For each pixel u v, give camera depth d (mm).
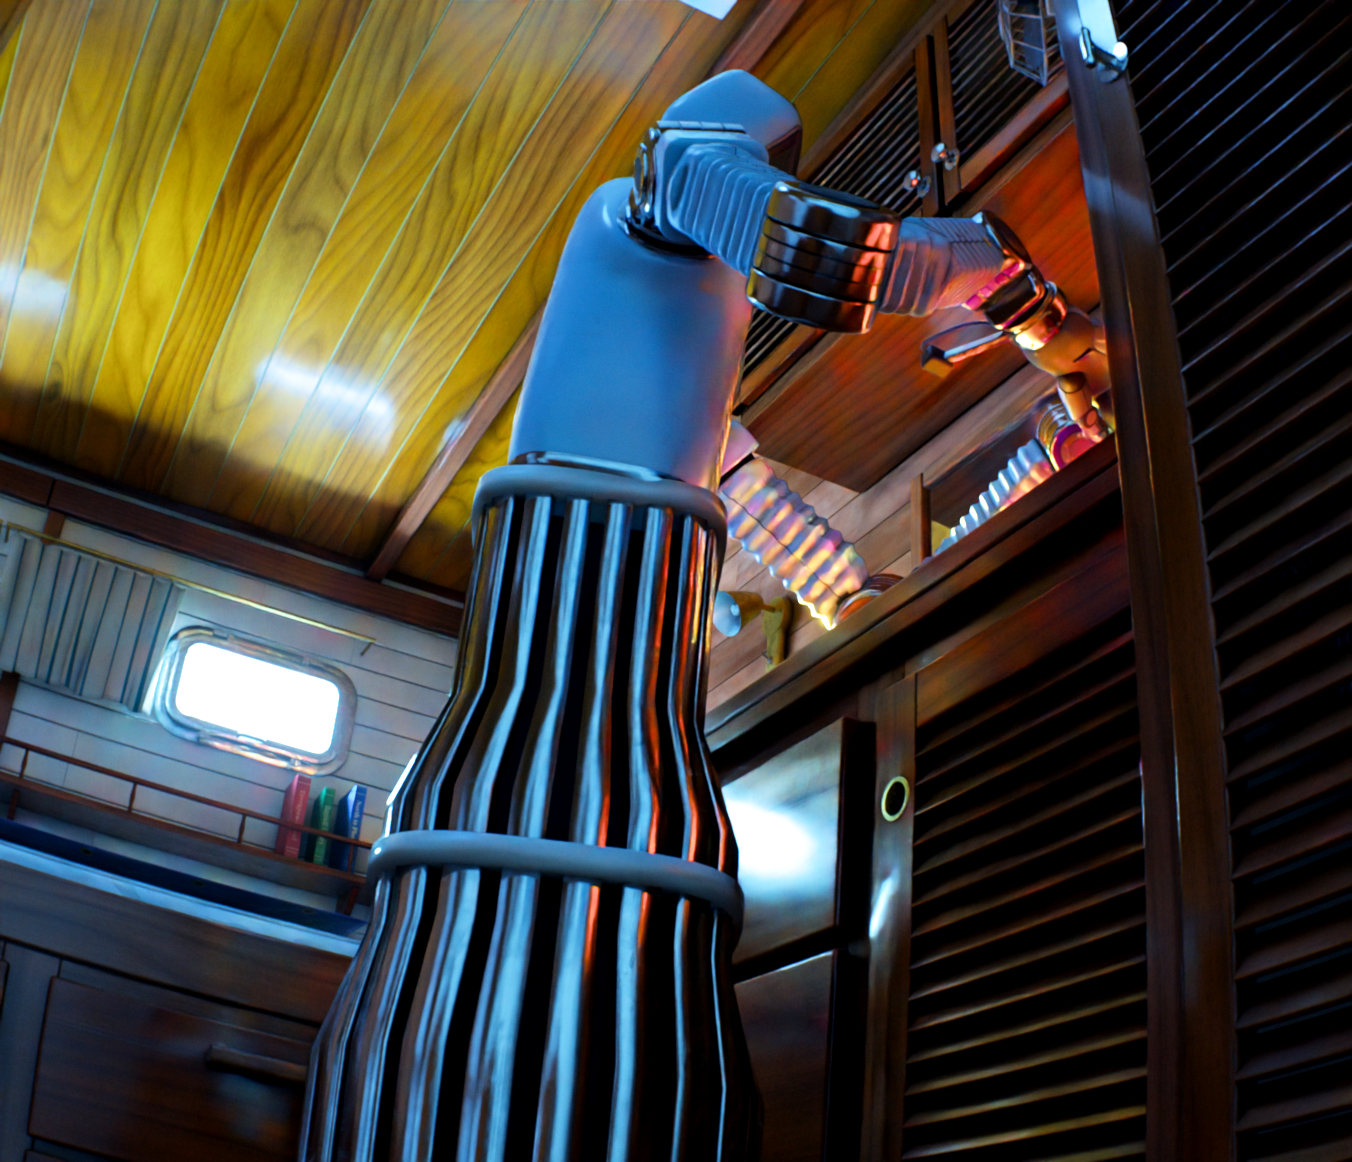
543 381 1261
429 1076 925
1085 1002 928
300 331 2868
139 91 2336
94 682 3022
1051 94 1714
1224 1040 622
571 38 2250
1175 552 765
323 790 3154
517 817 1043
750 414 2316
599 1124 935
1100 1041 897
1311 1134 563
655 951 1007
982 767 1130
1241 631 702
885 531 2352
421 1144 901
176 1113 1533
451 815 1047
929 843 1148
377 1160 921
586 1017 954
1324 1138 553
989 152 1818
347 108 2381
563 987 968
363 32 2242
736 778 1515
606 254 1318
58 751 3006
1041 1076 948
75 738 3038
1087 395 1326
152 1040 1557
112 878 1662
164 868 1698
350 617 3492
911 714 1221
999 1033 992
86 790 3004
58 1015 1513
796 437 2330
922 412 2243
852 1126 1138
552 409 1244
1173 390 804
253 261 2704
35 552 3057
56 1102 1467
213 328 2864
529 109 2380
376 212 2590
